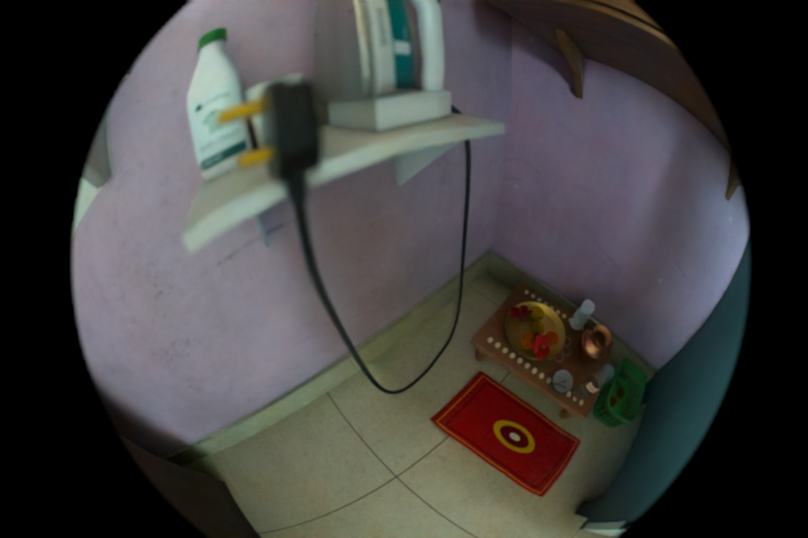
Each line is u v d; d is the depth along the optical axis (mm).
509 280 819
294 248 332
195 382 264
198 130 120
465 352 662
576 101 356
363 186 364
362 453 445
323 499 325
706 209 153
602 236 475
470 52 330
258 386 395
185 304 221
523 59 385
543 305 617
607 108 300
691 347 217
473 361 638
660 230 312
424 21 170
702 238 186
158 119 92
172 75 71
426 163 322
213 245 232
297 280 363
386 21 118
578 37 165
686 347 246
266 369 394
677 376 228
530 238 682
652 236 339
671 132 176
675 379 232
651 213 322
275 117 80
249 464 351
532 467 368
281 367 423
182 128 128
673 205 254
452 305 793
